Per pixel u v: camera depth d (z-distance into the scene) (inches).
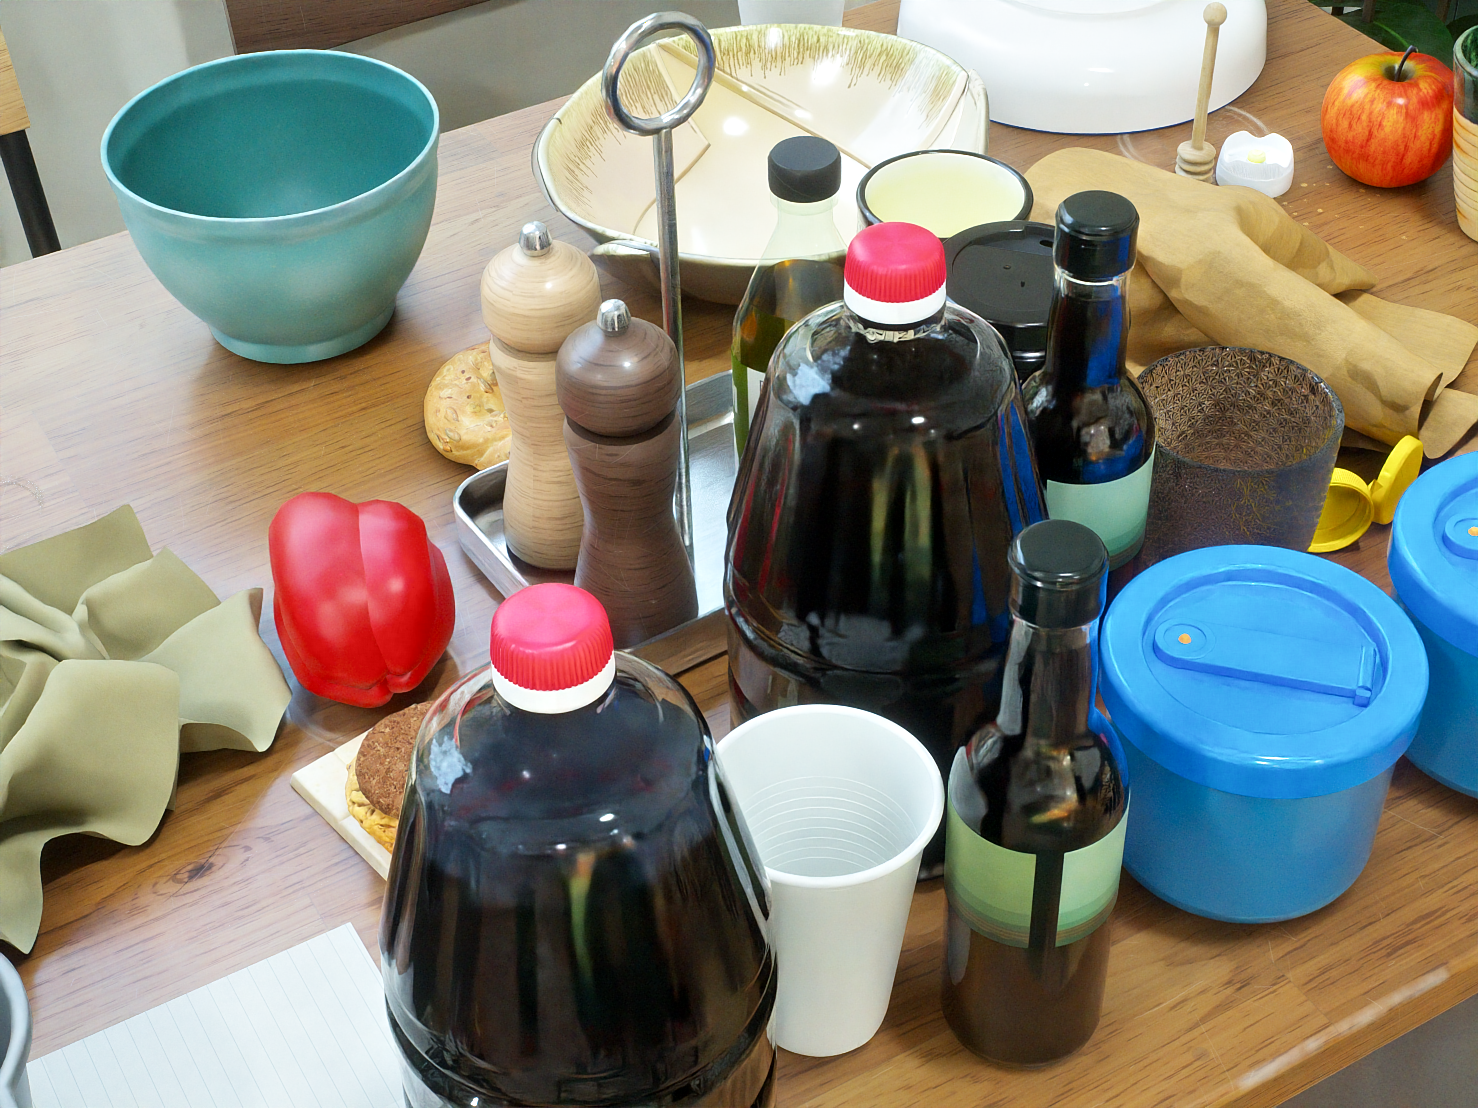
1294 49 52.83
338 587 35.36
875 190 40.76
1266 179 47.58
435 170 43.16
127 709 34.17
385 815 33.07
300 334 43.07
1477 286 45.30
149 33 64.17
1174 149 49.57
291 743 36.43
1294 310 39.96
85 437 42.72
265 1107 31.06
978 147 44.97
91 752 33.97
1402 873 33.75
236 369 44.25
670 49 48.41
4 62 58.93
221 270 41.28
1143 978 32.40
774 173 34.54
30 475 41.88
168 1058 31.73
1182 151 47.49
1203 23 50.41
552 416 37.16
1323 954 32.64
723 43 48.70
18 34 62.18
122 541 38.32
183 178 45.21
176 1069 31.58
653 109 48.22
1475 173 45.26
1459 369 42.99
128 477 41.76
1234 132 50.05
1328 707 31.28
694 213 47.60
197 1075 31.49
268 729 35.97
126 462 42.10
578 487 35.89
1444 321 44.13
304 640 35.49
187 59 65.23
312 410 43.17
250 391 43.69
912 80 47.89
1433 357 43.33
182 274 41.77
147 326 45.45
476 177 49.44
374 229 41.62
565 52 71.91
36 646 35.81
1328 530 39.43
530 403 36.98
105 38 63.57
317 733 36.58
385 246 42.09
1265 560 33.17
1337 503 39.02
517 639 23.51
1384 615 32.21
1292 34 53.37
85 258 47.40
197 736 35.70
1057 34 50.05
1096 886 28.88
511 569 37.86
